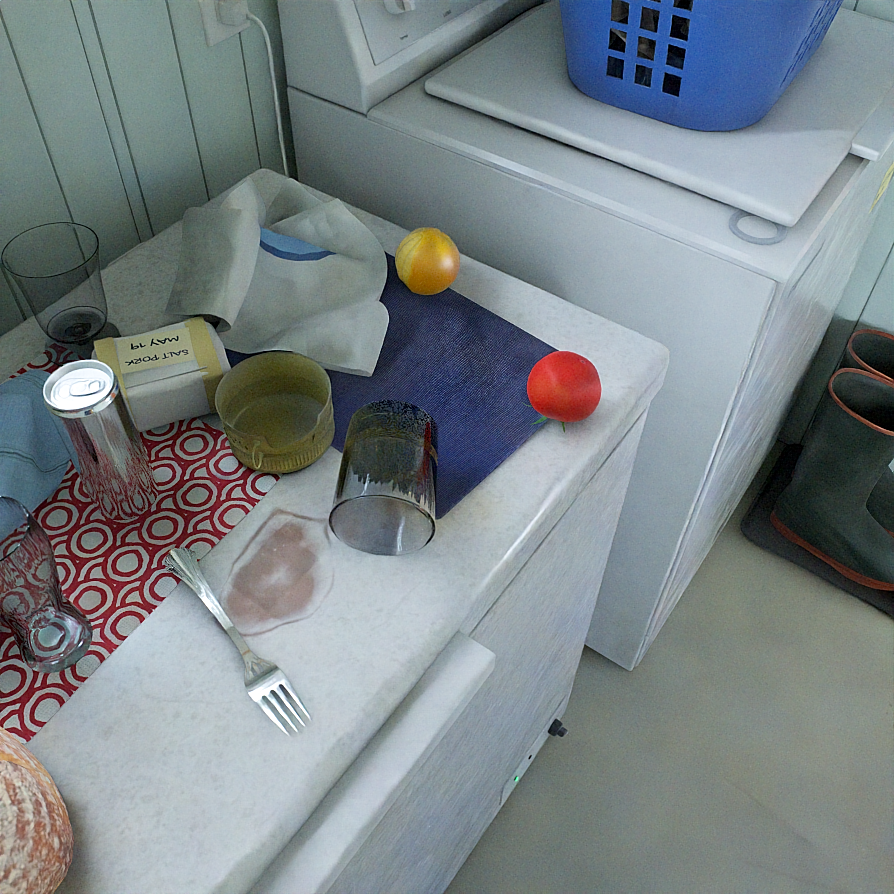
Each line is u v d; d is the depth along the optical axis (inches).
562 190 37.27
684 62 35.97
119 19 35.22
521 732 45.92
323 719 23.49
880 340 61.72
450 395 31.24
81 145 36.53
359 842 22.57
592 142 37.95
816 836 53.44
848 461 58.64
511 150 38.78
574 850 52.87
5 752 20.19
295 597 25.91
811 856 52.65
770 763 56.49
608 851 52.84
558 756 56.72
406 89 42.32
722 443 41.76
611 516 38.96
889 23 48.77
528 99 40.10
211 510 27.92
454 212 41.91
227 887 20.73
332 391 31.29
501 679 35.35
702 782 55.66
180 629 25.18
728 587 65.25
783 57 35.62
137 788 22.16
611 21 36.37
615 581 53.50
